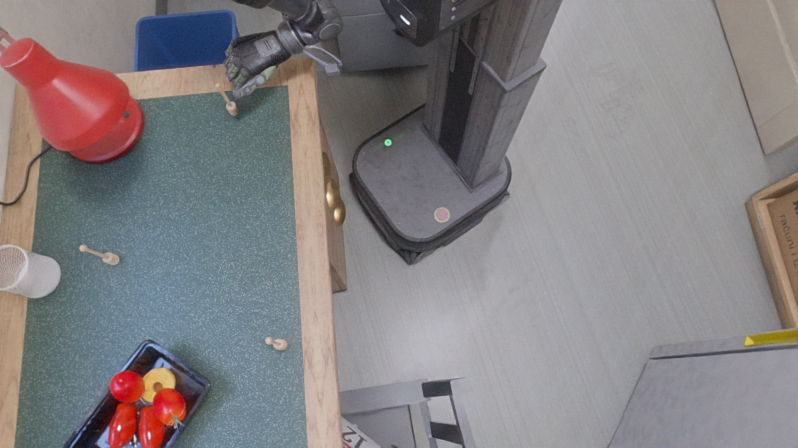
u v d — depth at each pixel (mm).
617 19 2112
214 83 1172
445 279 1810
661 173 1926
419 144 1682
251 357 1007
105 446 960
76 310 1029
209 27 1763
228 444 963
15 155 1120
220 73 1180
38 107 719
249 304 1035
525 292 1800
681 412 1354
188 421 974
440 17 788
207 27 1762
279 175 1112
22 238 1069
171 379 976
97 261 1057
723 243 1854
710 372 1327
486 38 1037
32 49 679
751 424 1075
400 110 1990
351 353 1738
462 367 1729
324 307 1035
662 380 1550
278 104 1158
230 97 1162
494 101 1161
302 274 1053
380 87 2017
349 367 1726
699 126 1981
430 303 1787
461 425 882
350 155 1937
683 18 2116
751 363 1186
